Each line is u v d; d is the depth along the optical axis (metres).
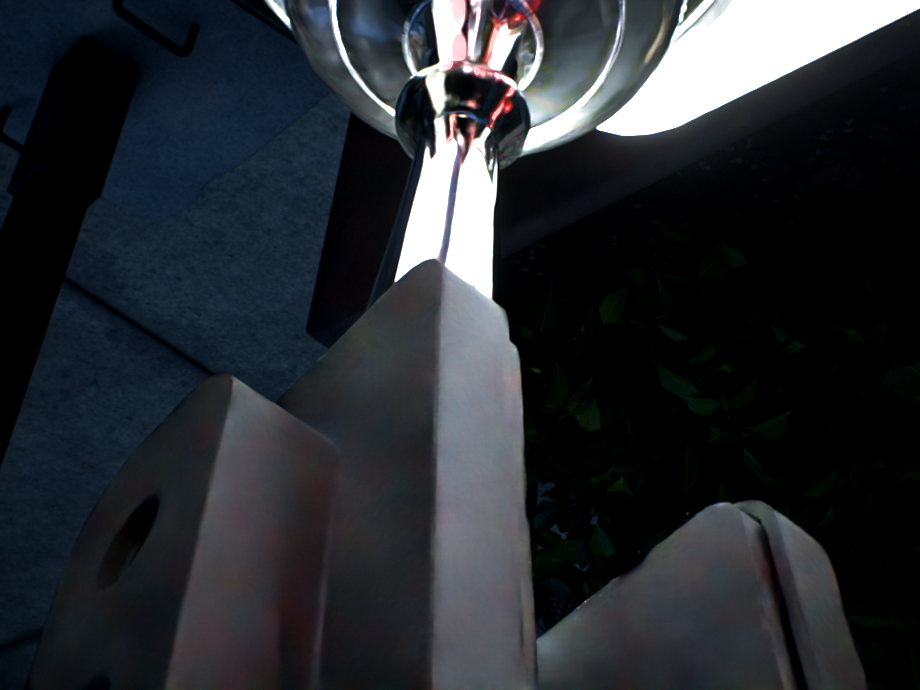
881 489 1.291
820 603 0.085
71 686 0.065
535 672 0.062
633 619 0.091
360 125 1.378
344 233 1.297
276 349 2.575
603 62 0.155
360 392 0.078
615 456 1.129
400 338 0.078
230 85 1.814
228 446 0.069
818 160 1.051
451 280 0.079
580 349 1.131
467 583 0.060
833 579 0.089
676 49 0.199
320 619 0.065
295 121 1.867
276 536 0.067
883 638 1.097
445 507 0.063
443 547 0.061
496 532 0.064
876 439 1.374
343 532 0.069
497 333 0.078
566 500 1.253
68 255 1.645
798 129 1.026
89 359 2.679
